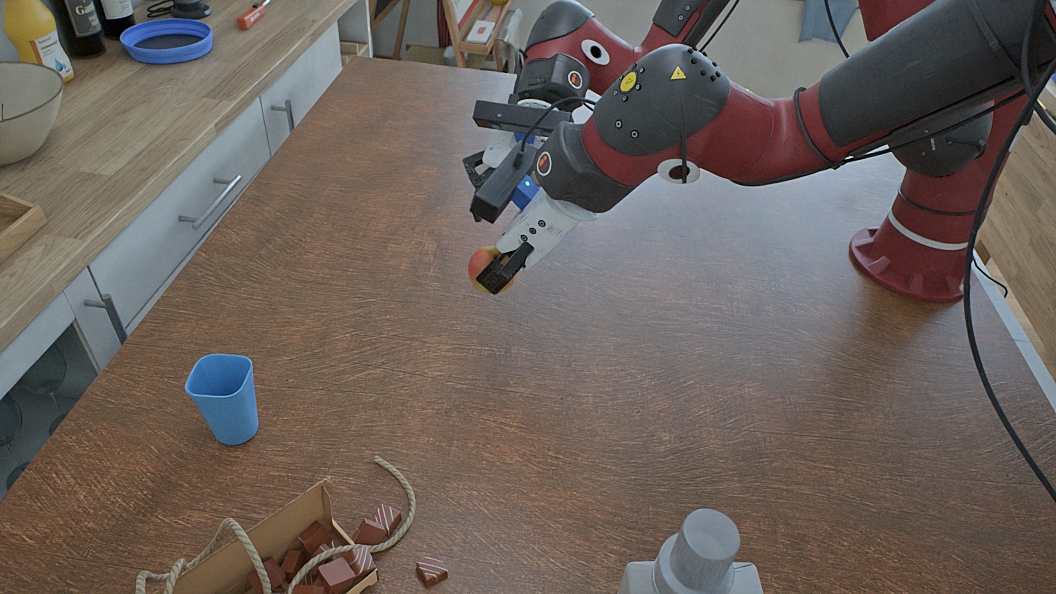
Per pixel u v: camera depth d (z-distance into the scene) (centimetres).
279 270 106.6
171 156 115.9
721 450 87.5
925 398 97.2
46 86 116.4
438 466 82.3
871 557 77.7
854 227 129.1
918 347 105.2
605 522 78.5
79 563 69.7
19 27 121.1
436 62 295.7
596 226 122.3
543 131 85.7
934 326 109.3
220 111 128.9
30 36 122.9
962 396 98.1
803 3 303.4
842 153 62.6
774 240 123.6
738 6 307.8
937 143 86.4
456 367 94.5
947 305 113.6
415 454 83.3
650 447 87.0
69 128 120.3
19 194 104.6
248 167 142.5
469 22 258.9
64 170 110.4
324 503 70.1
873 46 57.5
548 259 114.1
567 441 86.6
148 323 95.9
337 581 65.6
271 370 91.3
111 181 109.1
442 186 128.0
